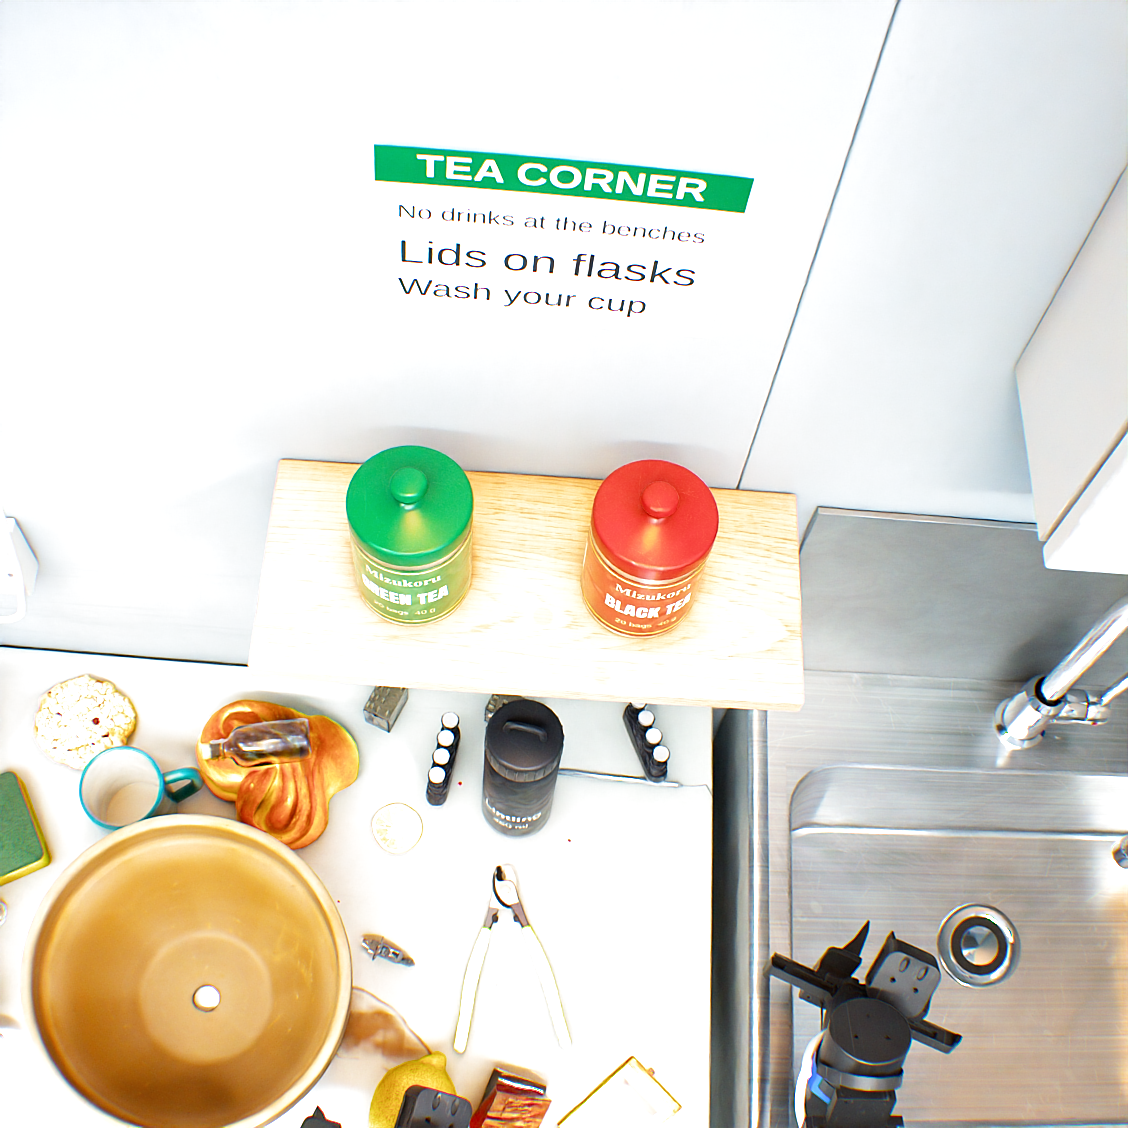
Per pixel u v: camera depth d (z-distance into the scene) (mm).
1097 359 767
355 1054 1230
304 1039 1171
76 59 697
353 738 1369
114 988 1211
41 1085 1191
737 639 1005
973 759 1313
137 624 1334
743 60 689
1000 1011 1353
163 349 931
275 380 961
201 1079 1184
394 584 934
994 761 1314
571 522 1039
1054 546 822
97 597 1284
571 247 823
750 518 1051
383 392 971
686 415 981
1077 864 1429
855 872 1412
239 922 1254
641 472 934
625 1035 1255
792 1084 1164
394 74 707
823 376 932
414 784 1352
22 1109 1180
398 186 780
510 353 925
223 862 1226
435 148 752
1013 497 1058
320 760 1311
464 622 997
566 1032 1243
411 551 897
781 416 977
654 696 984
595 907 1309
